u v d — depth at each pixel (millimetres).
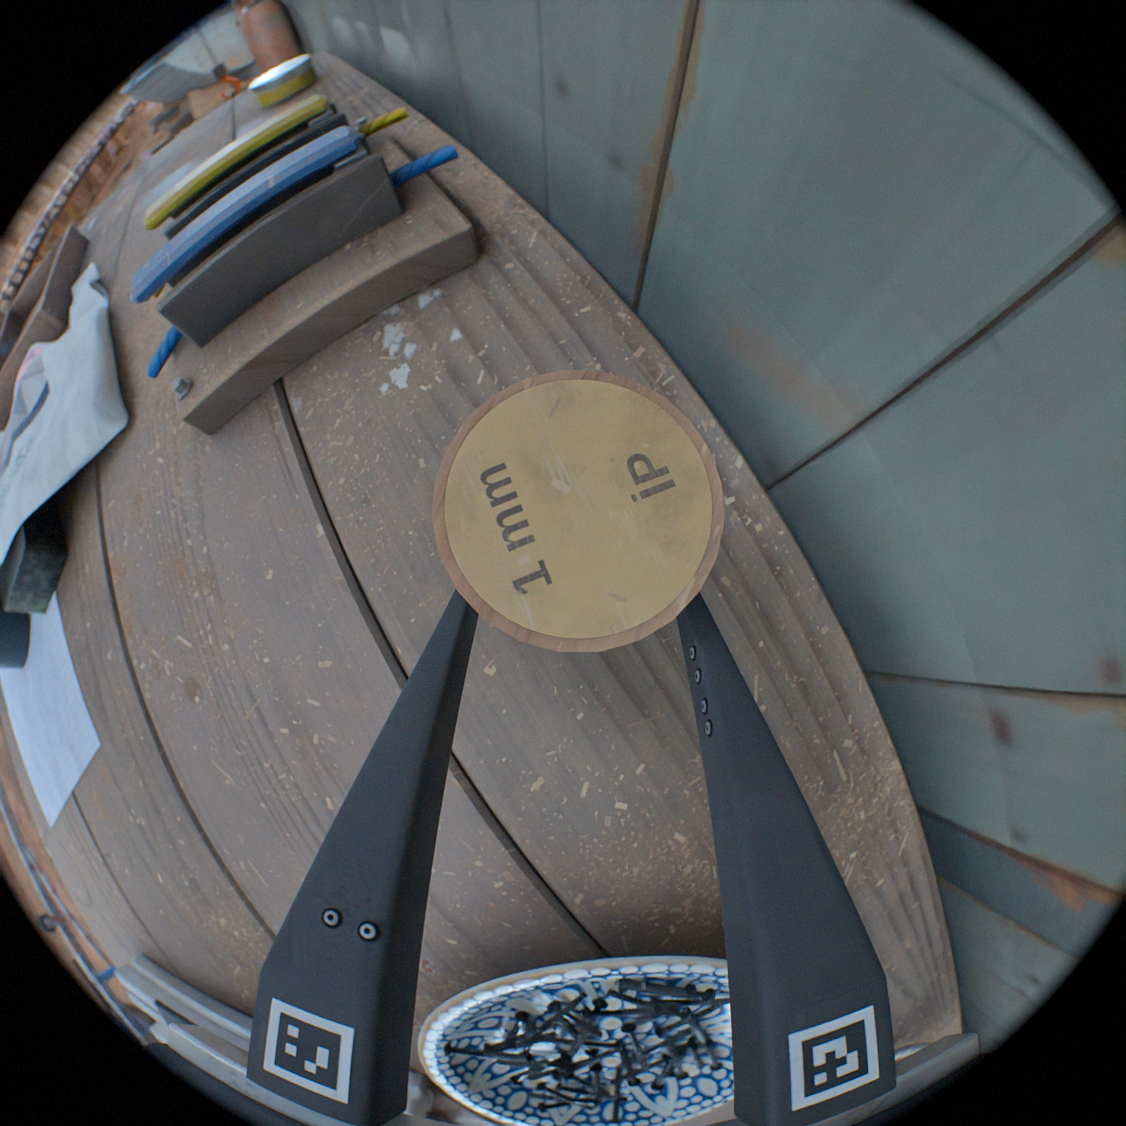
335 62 277
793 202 114
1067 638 86
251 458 186
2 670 160
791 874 51
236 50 809
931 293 90
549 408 98
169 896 146
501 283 199
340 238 164
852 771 165
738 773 68
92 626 172
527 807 165
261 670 171
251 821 159
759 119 95
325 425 188
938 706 180
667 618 92
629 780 167
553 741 169
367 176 139
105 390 173
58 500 185
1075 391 58
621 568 93
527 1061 121
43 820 142
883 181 77
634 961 126
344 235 164
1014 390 80
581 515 94
